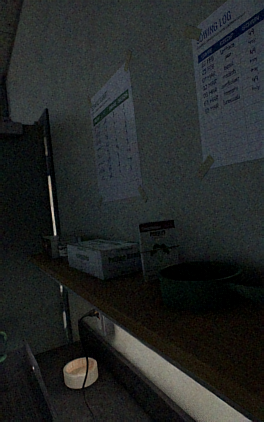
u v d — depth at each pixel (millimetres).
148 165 723
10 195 1463
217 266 484
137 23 701
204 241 573
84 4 968
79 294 568
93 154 1029
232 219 505
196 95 551
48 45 1392
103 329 1006
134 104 752
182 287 389
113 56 826
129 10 726
